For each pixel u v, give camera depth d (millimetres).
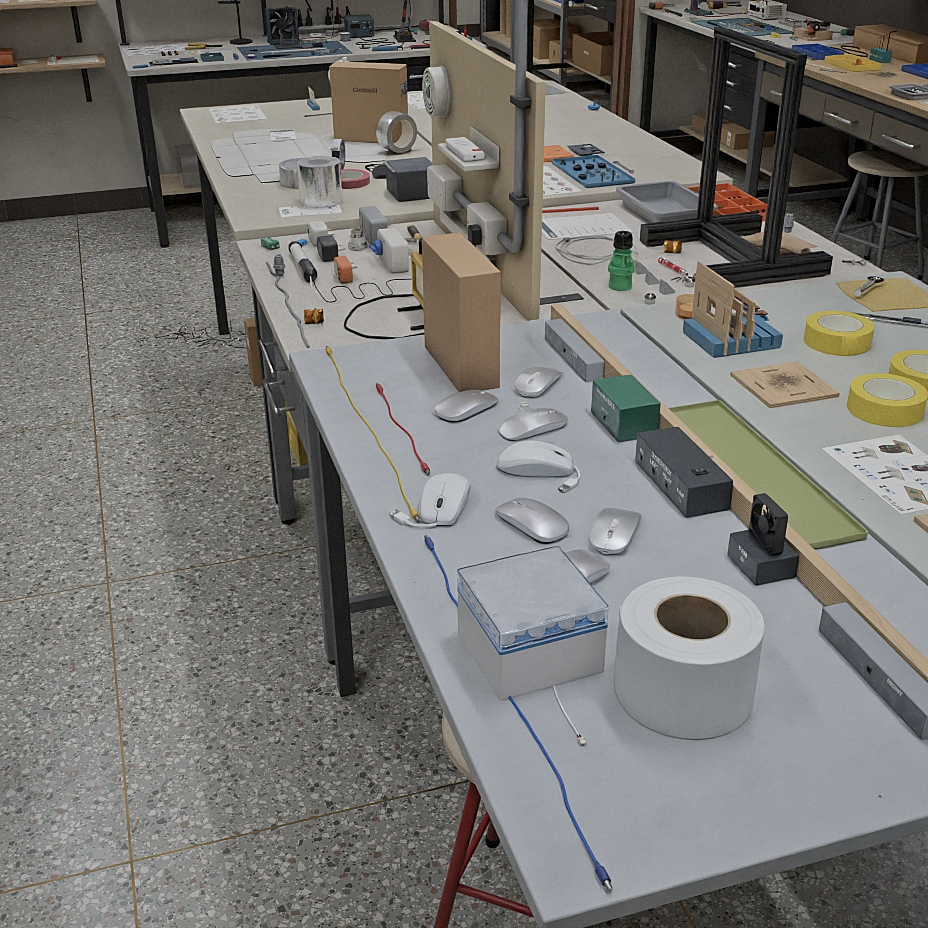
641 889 1065
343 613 2348
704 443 1716
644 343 2128
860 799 1159
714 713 1217
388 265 2513
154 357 3960
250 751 2317
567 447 1790
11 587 2807
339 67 3284
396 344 2133
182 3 5041
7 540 2986
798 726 1250
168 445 3419
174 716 2408
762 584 1476
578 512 1627
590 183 2969
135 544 2965
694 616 1293
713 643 1206
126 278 4617
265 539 2981
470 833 1766
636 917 1967
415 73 4896
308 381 2000
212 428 3509
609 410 1813
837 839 1115
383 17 5327
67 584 2816
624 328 2189
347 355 2092
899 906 1982
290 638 2628
